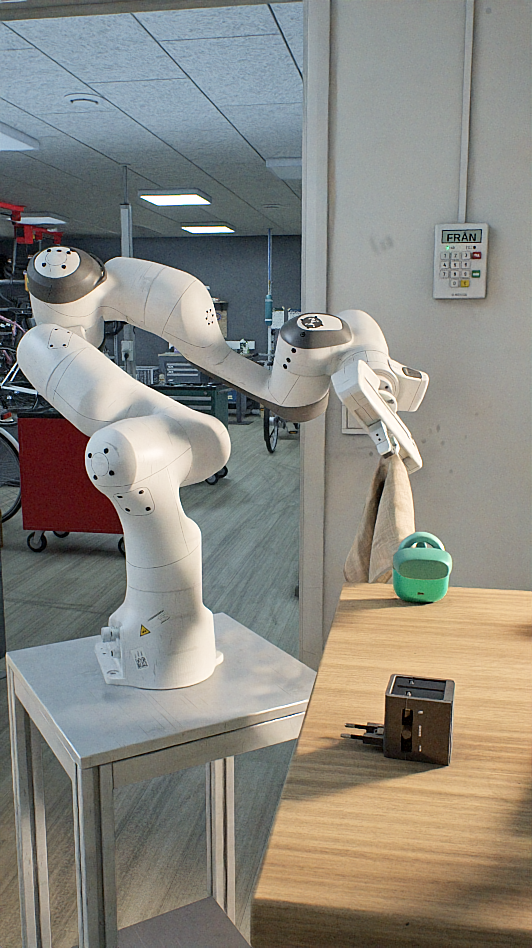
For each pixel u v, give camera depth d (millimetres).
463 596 1069
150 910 1857
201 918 1469
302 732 709
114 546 4959
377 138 1964
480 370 2013
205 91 4812
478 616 994
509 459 2037
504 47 1886
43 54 4165
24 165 7003
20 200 8918
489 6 1877
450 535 2093
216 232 11865
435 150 1947
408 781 632
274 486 6851
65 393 1227
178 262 12484
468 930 480
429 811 592
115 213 9918
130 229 7025
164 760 1075
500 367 2004
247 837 2124
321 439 2093
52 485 4687
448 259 1958
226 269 12380
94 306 1329
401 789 621
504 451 2036
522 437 2023
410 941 487
